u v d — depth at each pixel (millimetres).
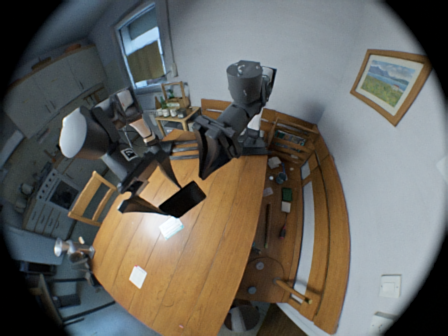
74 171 763
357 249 186
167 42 571
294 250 544
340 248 256
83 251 190
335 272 204
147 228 395
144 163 133
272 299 349
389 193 128
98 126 86
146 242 356
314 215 551
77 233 658
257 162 640
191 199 228
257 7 250
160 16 331
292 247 559
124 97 212
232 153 213
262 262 508
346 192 381
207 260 339
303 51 413
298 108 794
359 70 206
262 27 376
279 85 709
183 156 640
